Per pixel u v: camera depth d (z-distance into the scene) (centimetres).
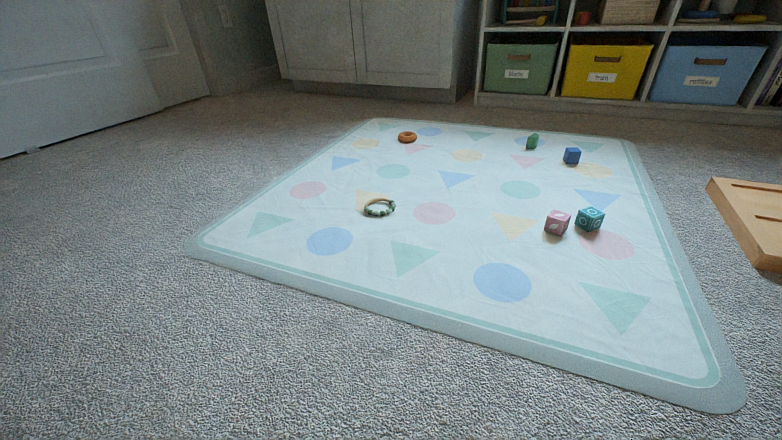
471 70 183.6
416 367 49.6
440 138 125.3
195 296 63.5
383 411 44.5
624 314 55.1
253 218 84.1
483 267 65.8
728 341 51.2
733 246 69.3
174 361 52.0
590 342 51.0
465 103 166.4
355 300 60.4
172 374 50.2
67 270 71.3
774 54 112.7
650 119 136.1
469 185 94.0
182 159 120.2
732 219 74.0
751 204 76.5
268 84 223.0
